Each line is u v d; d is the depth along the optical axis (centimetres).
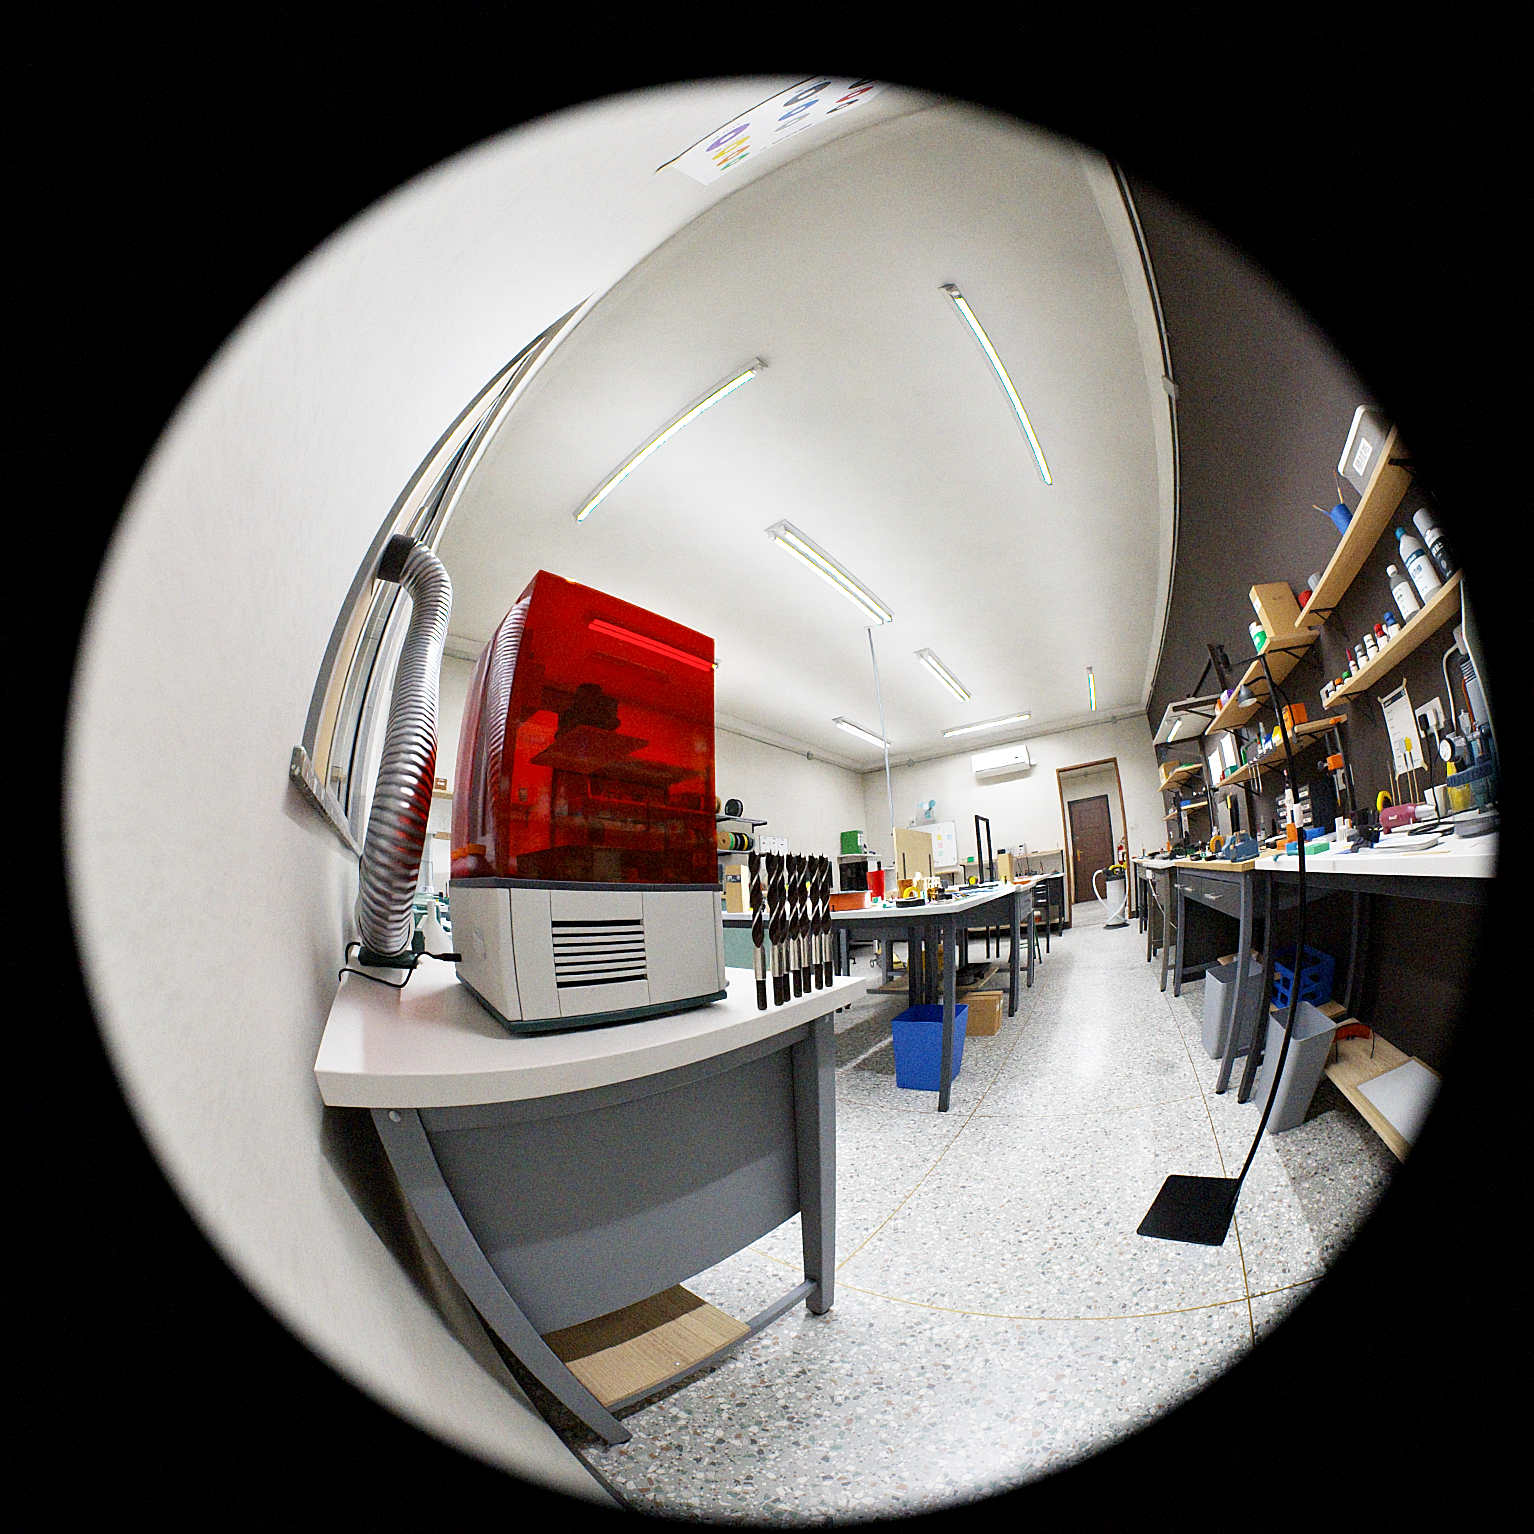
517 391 72.2
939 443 149.7
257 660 7.3
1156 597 229.8
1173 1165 44.5
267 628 7.5
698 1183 36.3
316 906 25.2
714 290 69.6
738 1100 44.0
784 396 128.3
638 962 37.2
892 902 178.6
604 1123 31.1
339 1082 10.8
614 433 136.8
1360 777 35.8
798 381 119.8
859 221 36.4
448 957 36.5
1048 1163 74.8
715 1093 41.9
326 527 9.9
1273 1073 37.3
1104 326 49.6
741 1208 39.4
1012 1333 20.6
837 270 60.8
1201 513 101.2
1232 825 113.4
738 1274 52.4
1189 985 157.8
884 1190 84.9
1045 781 538.3
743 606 295.9
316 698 28.0
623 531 206.3
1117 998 190.6
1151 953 235.7
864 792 716.6
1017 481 164.1
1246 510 61.1
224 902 5.6
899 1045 159.8
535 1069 22.4
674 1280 27.8
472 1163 19.8
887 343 95.6
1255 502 52.1
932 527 213.4
